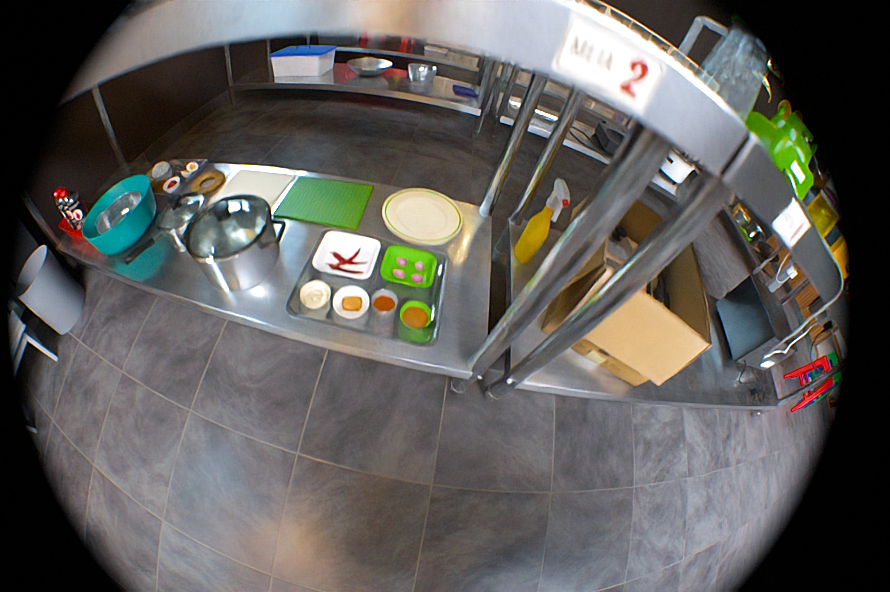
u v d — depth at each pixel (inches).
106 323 25.10
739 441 32.04
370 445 26.66
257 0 3.95
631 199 8.67
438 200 33.86
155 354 25.65
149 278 22.52
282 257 26.96
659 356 20.20
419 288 27.74
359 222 30.87
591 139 62.90
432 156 55.03
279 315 23.78
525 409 31.27
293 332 23.31
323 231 28.43
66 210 18.49
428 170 51.94
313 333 23.56
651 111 5.21
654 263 10.86
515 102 61.93
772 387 30.94
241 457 23.07
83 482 13.61
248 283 23.90
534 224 28.46
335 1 4.30
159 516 16.55
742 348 28.84
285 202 30.69
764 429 34.18
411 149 55.31
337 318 24.64
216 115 56.75
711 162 5.53
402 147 55.24
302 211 30.31
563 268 12.40
